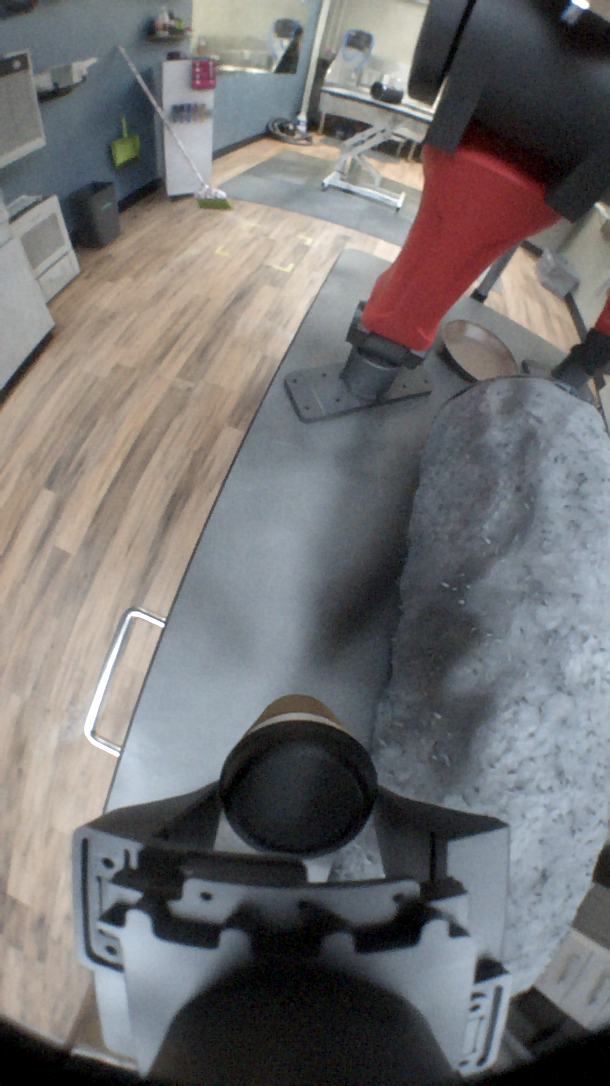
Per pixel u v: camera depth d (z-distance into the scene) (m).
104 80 0.910
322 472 0.363
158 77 1.196
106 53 0.768
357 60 2.553
